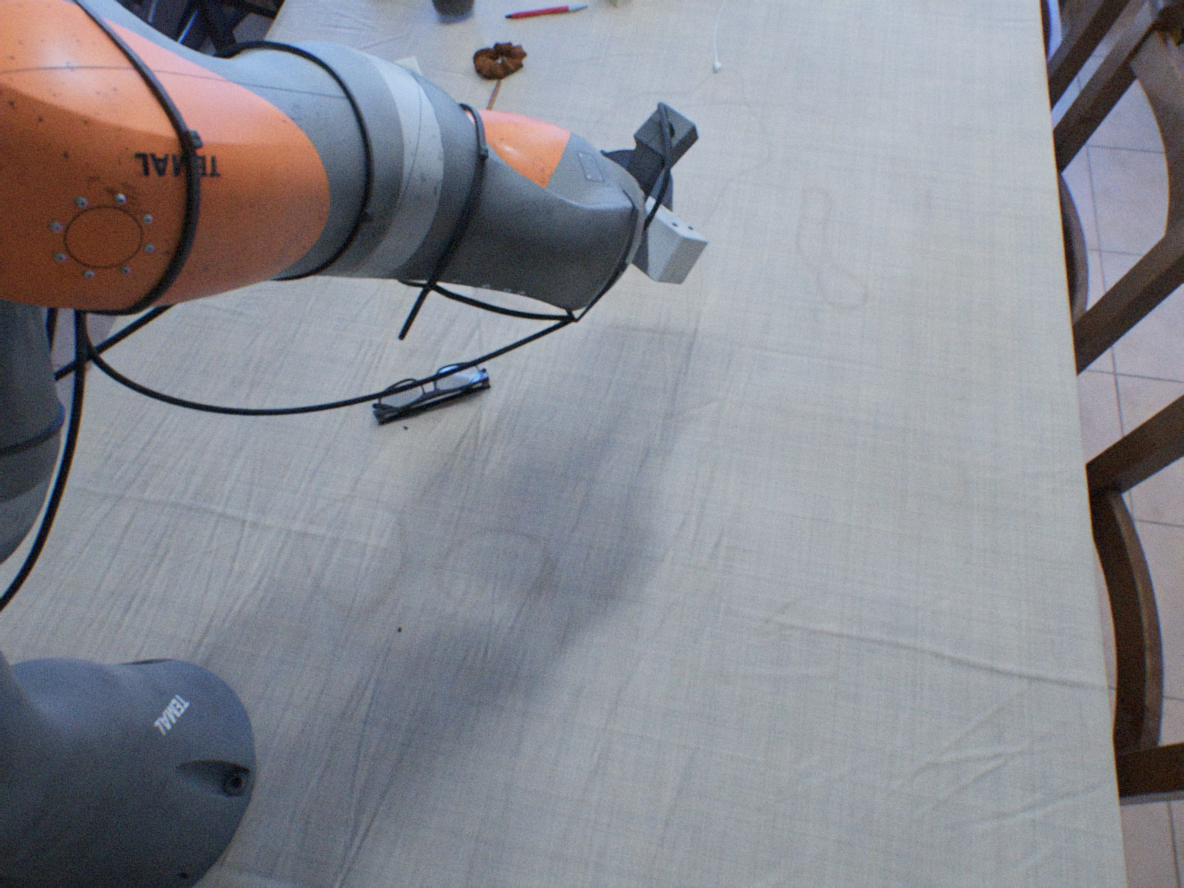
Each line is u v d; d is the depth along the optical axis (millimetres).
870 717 861
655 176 784
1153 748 945
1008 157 1208
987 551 938
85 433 1046
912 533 951
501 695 883
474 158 533
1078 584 913
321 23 1396
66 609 943
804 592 923
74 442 489
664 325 1094
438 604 931
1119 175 2186
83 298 342
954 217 1160
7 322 426
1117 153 2221
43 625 935
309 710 883
